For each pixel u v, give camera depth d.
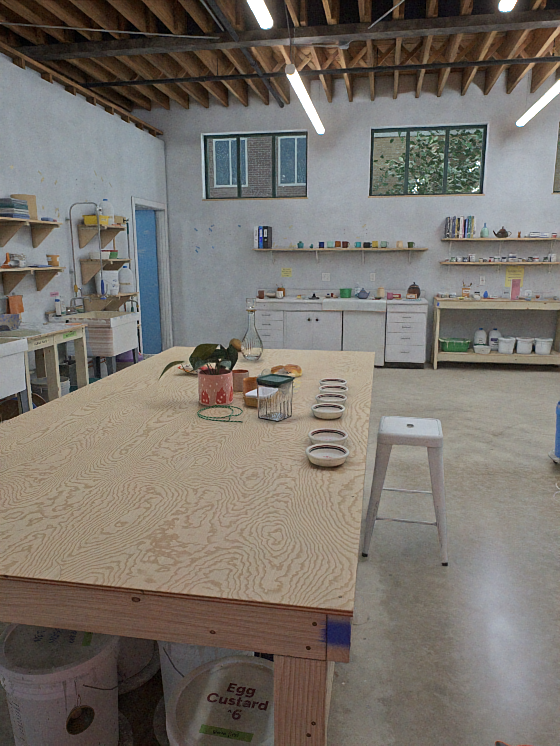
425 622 2.265
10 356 3.696
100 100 6.017
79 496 1.307
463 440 4.476
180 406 2.079
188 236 7.958
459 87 6.982
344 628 0.899
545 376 6.808
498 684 1.938
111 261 5.644
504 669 2.008
